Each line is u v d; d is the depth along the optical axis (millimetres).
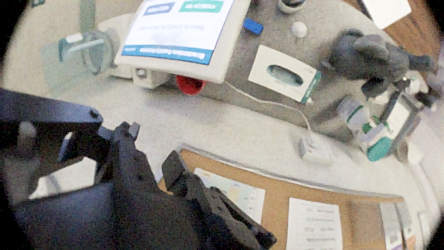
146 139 308
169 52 201
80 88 450
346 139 447
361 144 333
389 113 282
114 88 493
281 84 346
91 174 185
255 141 378
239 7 180
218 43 190
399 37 399
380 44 120
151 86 426
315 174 307
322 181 288
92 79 553
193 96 531
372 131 221
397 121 287
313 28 288
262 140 387
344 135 442
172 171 92
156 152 284
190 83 473
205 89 517
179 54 198
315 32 292
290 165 324
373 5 152
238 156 323
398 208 146
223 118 442
